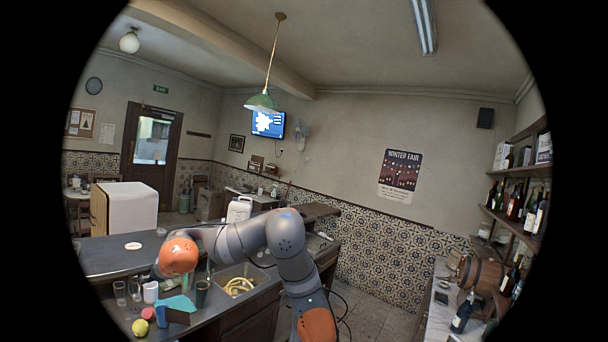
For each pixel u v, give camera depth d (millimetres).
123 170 3533
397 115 2826
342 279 3179
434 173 2563
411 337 2161
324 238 2424
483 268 1318
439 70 2063
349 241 3143
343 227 3202
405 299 2672
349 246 3140
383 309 2629
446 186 2484
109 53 2888
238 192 3846
